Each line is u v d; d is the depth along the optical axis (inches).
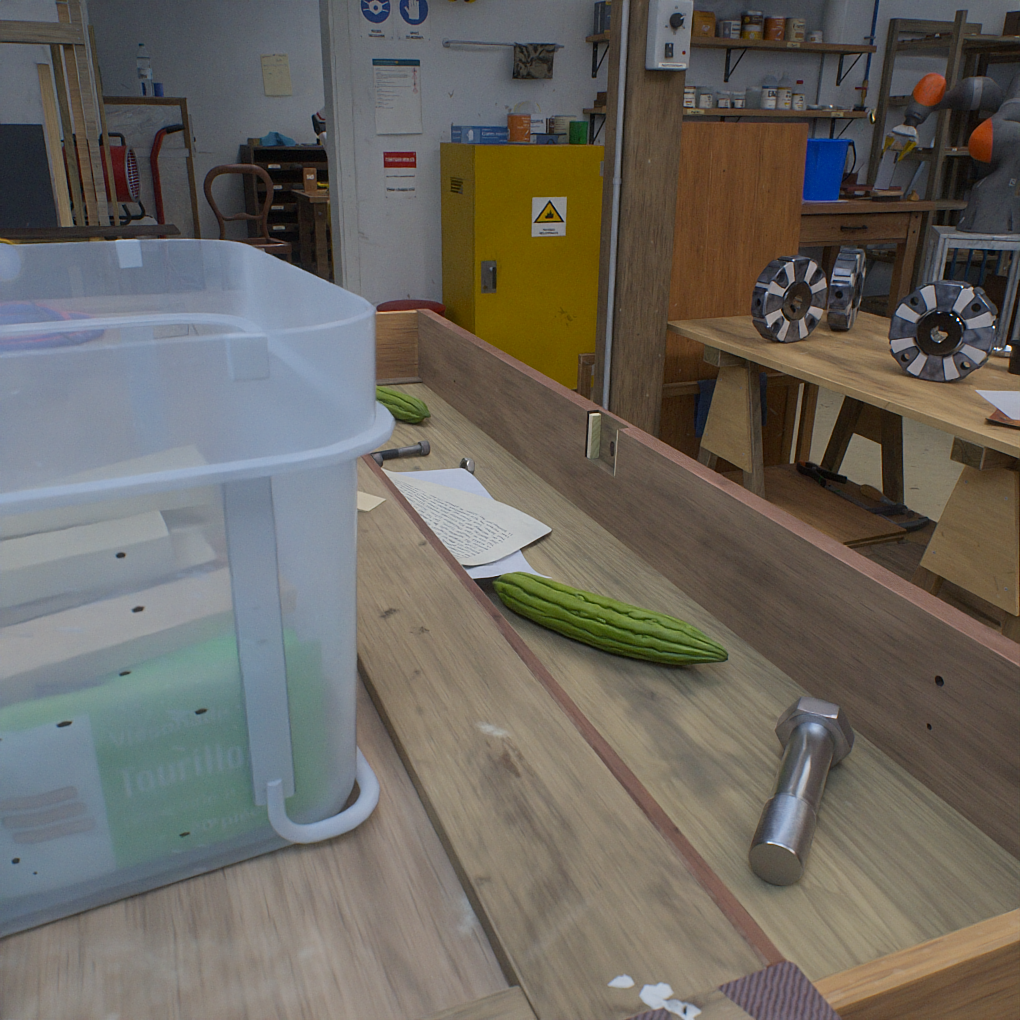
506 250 161.03
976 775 20.35
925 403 71.94
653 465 31.47
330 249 291.95
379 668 16.46
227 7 278.77
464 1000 10.66
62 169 131.41
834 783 21.75
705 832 20.12
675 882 11.90
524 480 39.95
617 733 23.35
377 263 172.15
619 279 92.97
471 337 47.36
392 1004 10.60
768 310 88.52
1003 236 156.93
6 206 129.90
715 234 107.26
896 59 197.33
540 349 169.92
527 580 28.20
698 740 23.16
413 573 19.93
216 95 285.77
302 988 10.78
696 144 103.09
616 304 94.19
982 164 209.06
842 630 23.77
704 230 106.59
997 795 19.89
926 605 21.38
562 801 13.29
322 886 12.22
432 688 15.90
